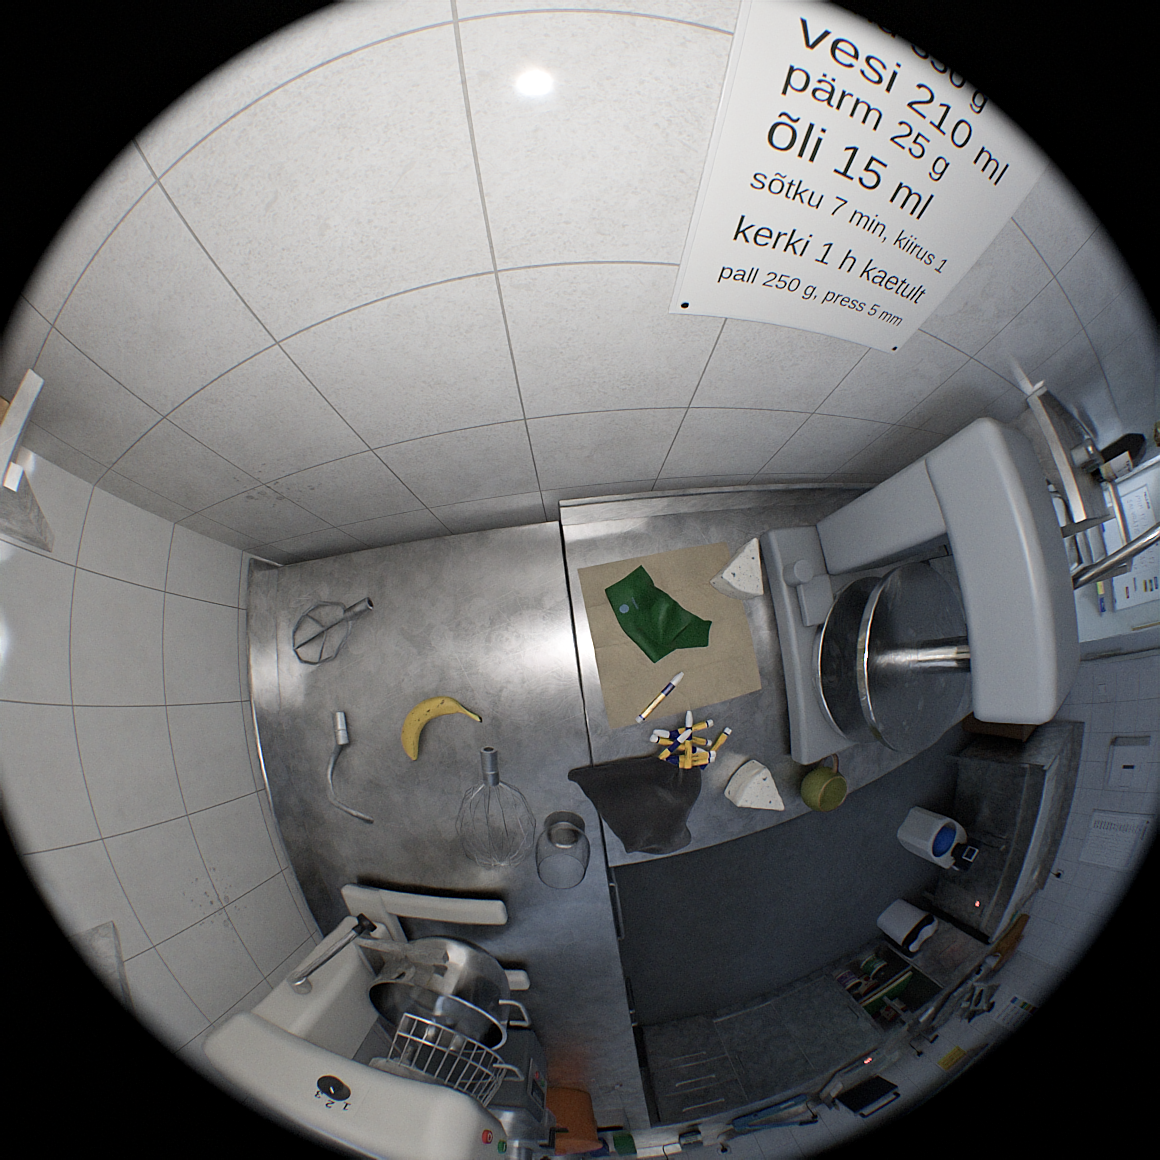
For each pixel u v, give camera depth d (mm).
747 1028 751
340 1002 190
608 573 662
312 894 437
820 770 542
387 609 640
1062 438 199
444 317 228
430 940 383
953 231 79
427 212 132
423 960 314
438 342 253
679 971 1124
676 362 319
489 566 662
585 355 302
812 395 368
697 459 536
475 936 492
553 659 629
